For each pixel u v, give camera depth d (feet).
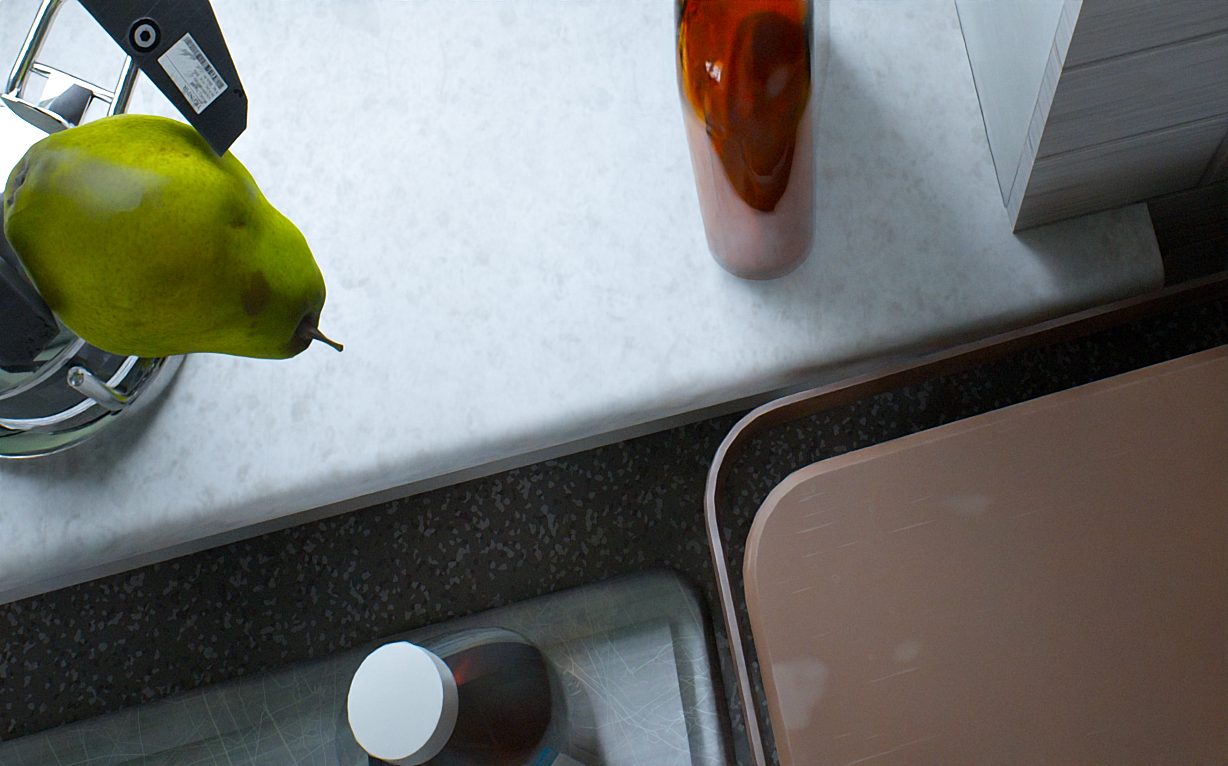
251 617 2.636
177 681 2.615
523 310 2.252
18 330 1.704
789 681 1.899
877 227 2.264
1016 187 2.165
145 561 2.662
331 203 2.307
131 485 2.209
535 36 2.364
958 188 2.275
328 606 2.636
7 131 2.130
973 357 2.191
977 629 1.907
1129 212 2.256
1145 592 1.911
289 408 2.228
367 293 2.268
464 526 2.661
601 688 2.576
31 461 2.196
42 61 2.385
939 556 1.931
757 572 1.934
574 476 2.676
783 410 2.179
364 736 1.869
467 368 2.233
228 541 2.667
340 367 2.241
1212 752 1.861
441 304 2.259
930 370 2.189
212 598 2.647
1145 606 1.907
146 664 2.624
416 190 2.307
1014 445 1.963
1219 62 1.874
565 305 2.251
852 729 1.882
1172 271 2.599
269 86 2.360
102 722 2.592
